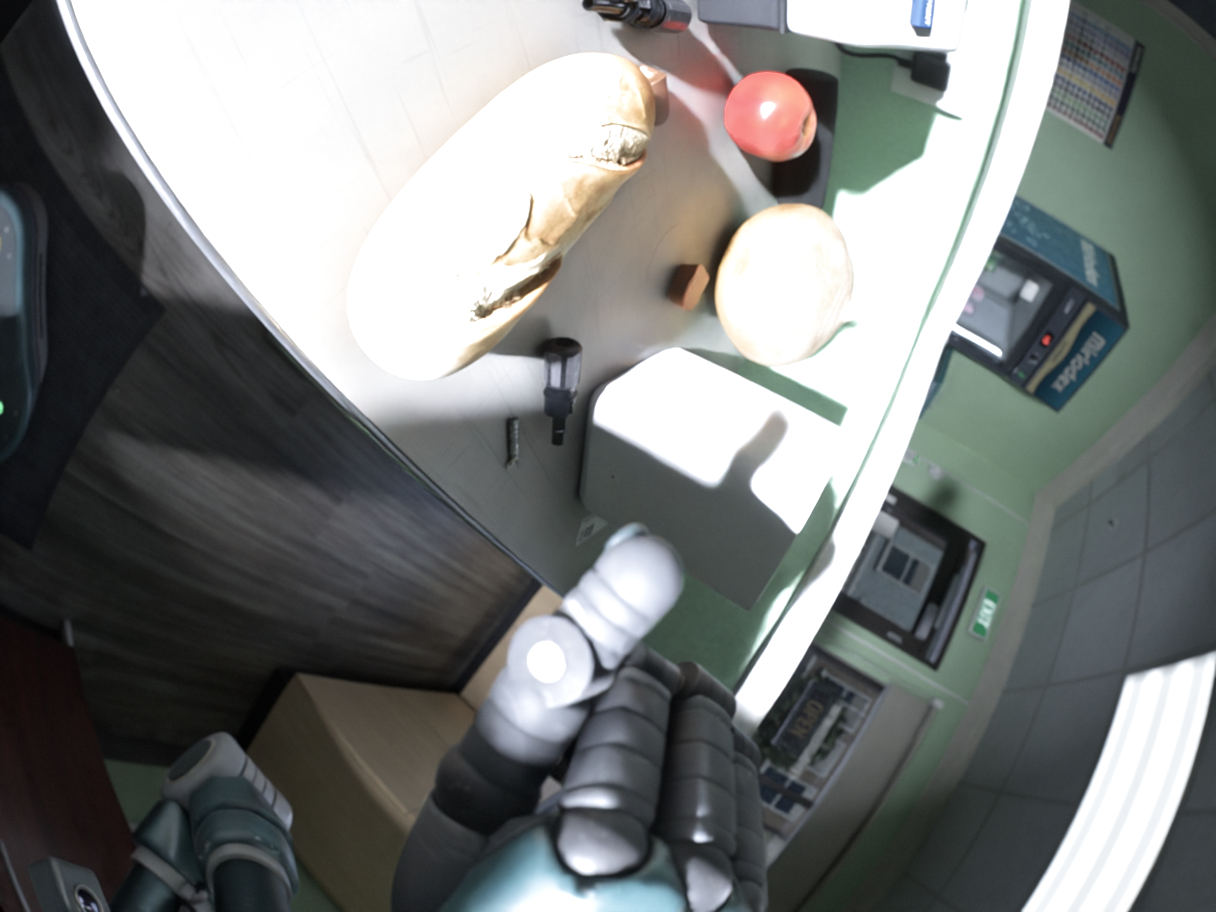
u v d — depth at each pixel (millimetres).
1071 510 2219
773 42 235
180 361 622
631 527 87
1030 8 126
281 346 741
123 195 352
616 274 254
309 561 1161
